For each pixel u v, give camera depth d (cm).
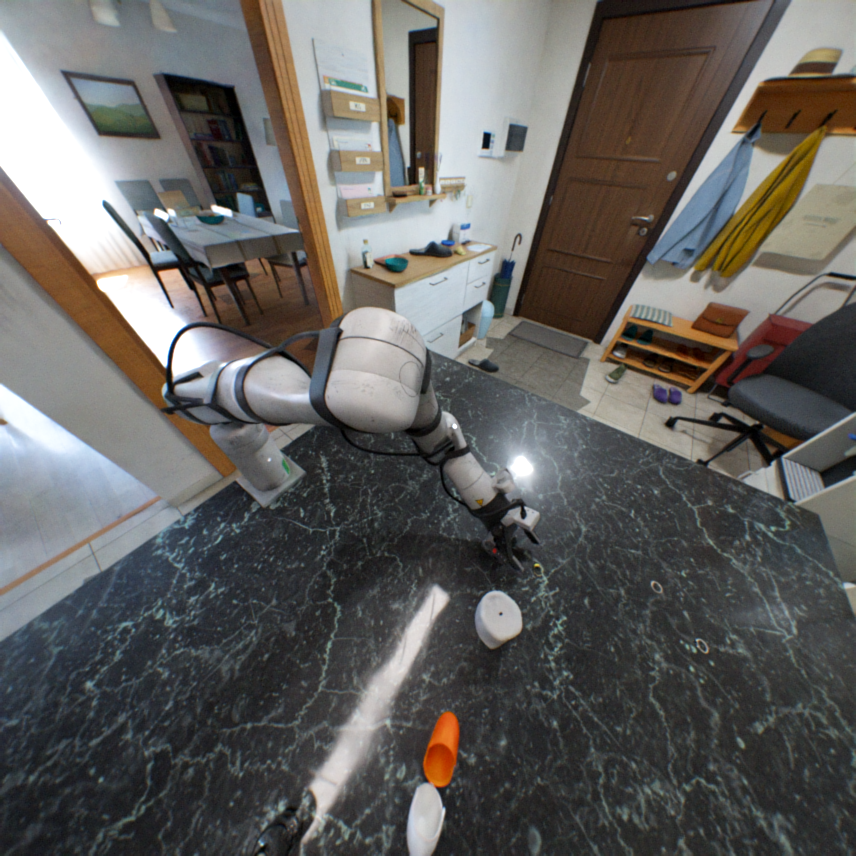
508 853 34.4
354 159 129.2
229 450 54.3
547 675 46.3
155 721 40.7
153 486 132.1
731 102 169.5
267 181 470.1
